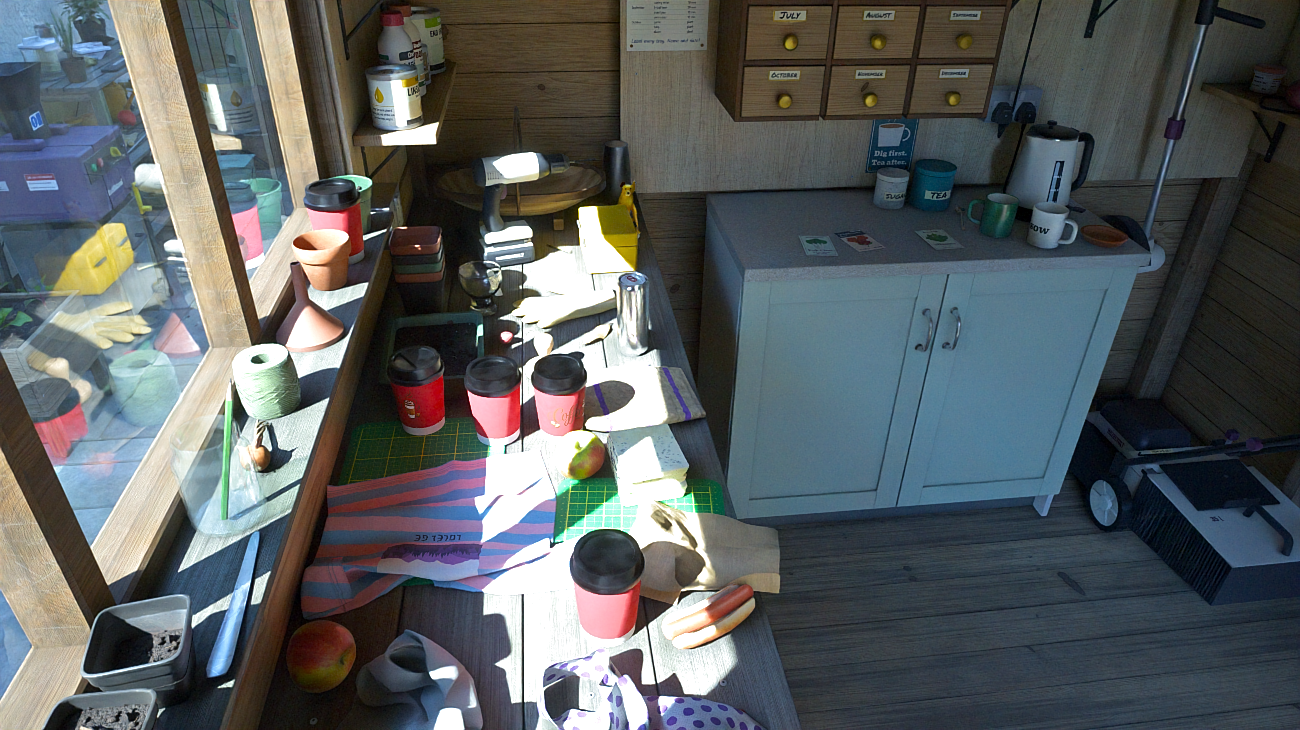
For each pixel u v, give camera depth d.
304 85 1.407
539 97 2.201
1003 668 2.066
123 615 0.689
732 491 2.302
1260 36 2.264
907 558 2.380
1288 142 2.299
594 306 1.692
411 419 1.320
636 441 1.227
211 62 5.043
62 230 3.729
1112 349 2.883
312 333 1.145
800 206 2.251
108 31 4.324
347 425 1.365
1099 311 2.138
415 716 0.900
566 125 2.249
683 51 2.104
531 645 1.002
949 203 2.289
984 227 2.099
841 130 2.264
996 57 1.954
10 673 2.009
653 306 1.723
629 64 2.105
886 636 2.146
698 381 2.634
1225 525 2.162
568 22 2.113
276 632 0.978
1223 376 2.680
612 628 0.981
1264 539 2.120
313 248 1.308
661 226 2.437
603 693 0.885
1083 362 2.216
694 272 2.529
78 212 3.051
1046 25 2.179
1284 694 2.007
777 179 2.316
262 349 1.018
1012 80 2.247
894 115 1.999
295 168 1.471
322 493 1.204
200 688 0.695
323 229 1.309
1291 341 2.421
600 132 2.270
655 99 2.159
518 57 2.142
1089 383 2.256
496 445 1.318
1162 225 2.643
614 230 1.820
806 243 2.044
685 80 2.143
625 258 1.835
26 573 0.650
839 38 1.884
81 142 3.071
